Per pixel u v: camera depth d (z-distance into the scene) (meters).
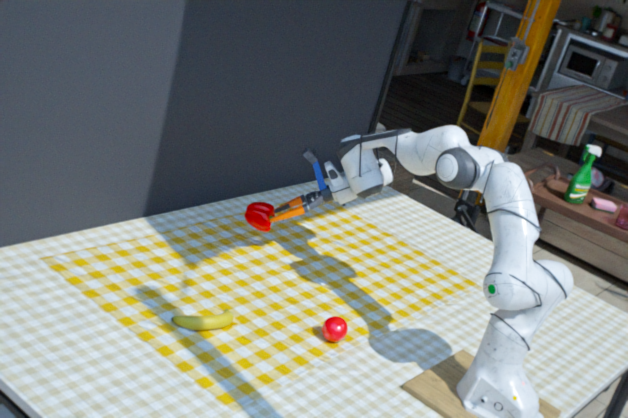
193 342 2.102
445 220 3.274
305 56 2.906
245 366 2.067
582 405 2.342
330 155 3.300
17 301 2.075
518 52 5.126
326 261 2.686
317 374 2.116
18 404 1.788
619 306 4.759
